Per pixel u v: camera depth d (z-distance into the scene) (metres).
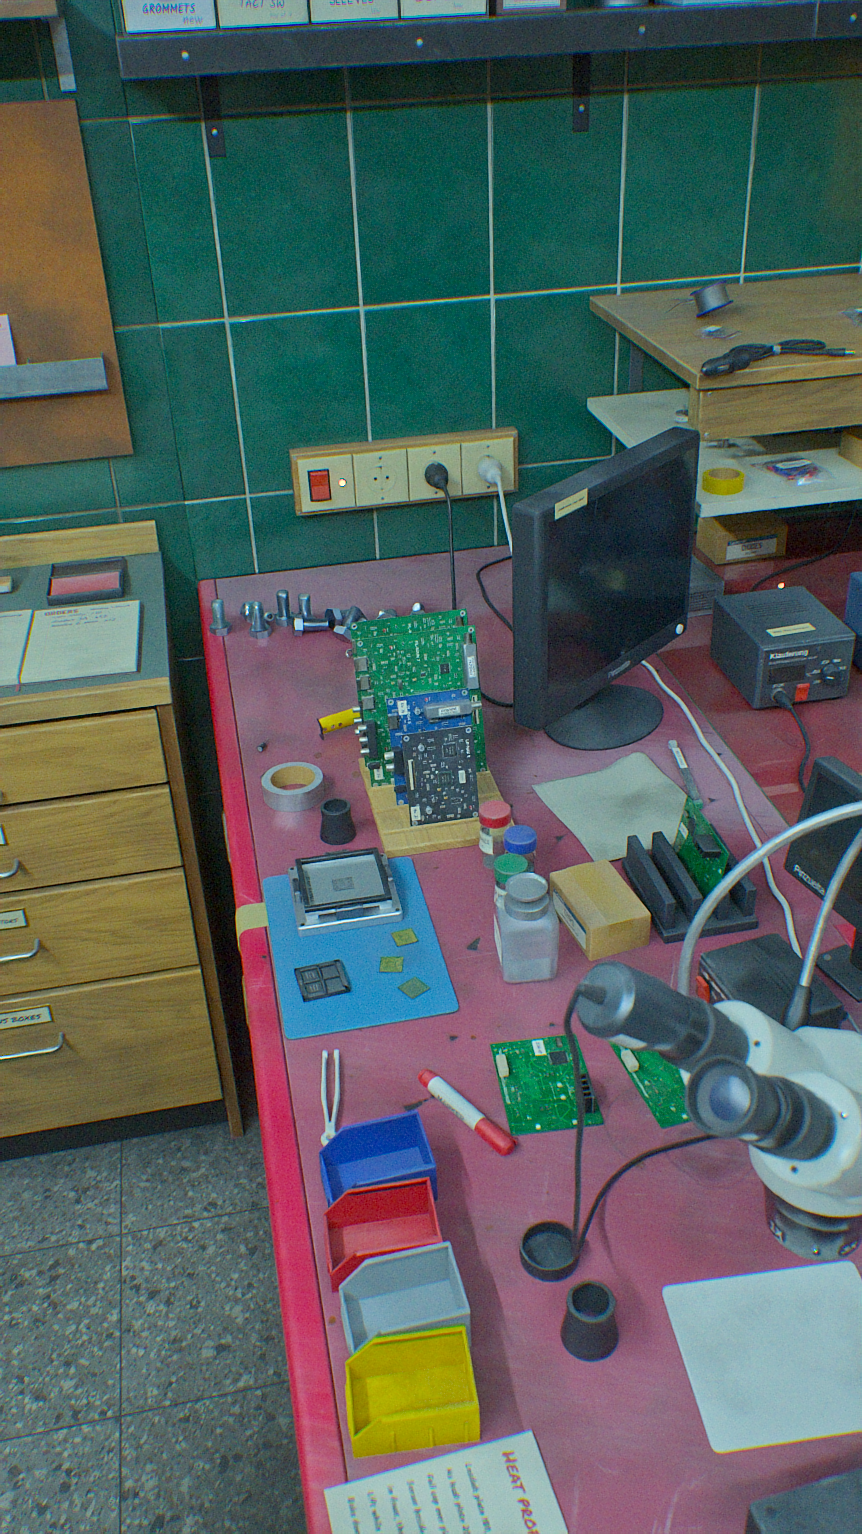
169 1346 1.834
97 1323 1.870
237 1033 2.364
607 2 1.714
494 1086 1.147
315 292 1.916
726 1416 0.879
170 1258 1.959
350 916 1.328
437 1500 0.839
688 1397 0.895
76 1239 1.995
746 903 1.303
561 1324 0.946
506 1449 0.865
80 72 1.718
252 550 2.103
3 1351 1.838
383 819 1.486
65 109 1.722
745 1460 0.856
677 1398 0.895
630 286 2.004
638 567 1.587
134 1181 2.085
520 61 1.812
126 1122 2.139
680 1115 1.108
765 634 1.659
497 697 1.742
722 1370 0.908
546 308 1.995
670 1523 0.824
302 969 1.276
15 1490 1.669
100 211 1.808
